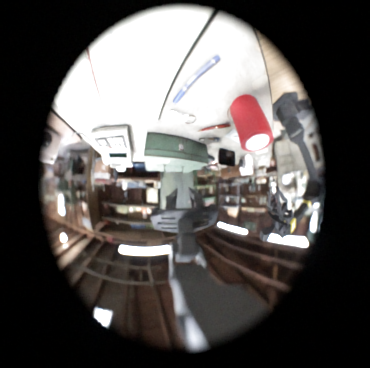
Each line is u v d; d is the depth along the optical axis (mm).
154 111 159
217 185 3420
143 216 1929
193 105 163
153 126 238
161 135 281
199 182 3043
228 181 2871
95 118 72
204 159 356
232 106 124
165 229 160
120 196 1757
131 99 98
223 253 1778
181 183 2092
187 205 2115
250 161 376
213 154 495
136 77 54
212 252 1633
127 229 1625
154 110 156
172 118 213
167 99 141
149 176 2207
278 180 771
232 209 2219
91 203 844
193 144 338
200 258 95
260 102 62
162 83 86
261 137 107
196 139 339
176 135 309
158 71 58
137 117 162
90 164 841
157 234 1835
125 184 1626
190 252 89
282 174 505
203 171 715
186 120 205
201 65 53
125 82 51
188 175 2206
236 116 122
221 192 3307
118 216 1633
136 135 264
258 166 622
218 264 1492
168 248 1356
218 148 404
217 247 2096
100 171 994
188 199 2144
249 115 83
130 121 180
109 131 147
